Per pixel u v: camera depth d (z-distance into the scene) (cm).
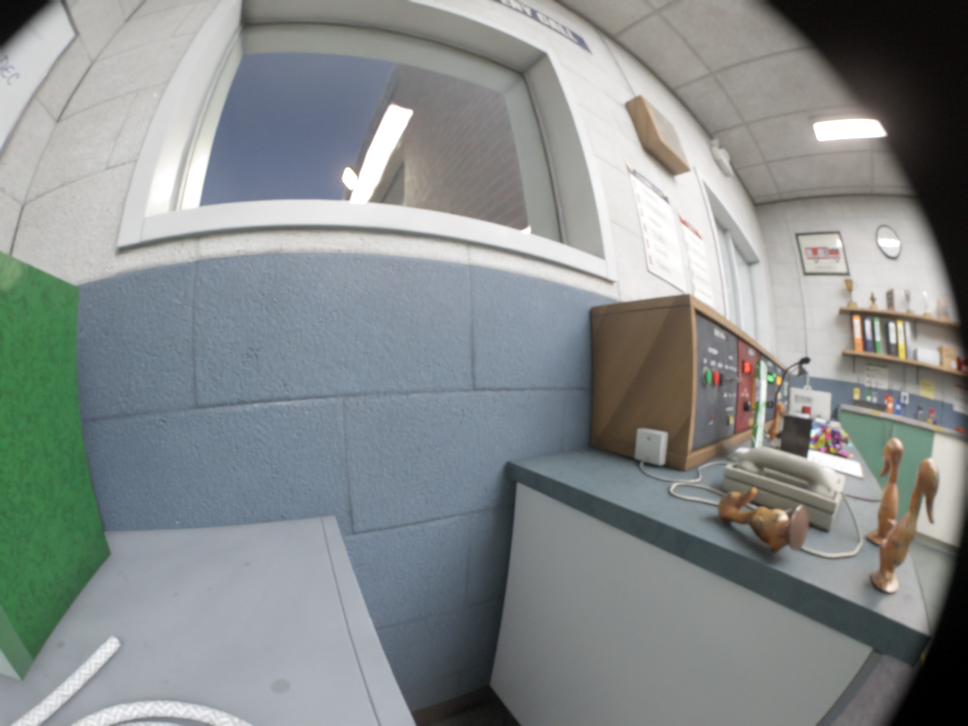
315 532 42.5
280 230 39.5
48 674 9.3
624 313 52.3
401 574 55.0
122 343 34.0
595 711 33.7
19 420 15.1
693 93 64.6
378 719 15.3
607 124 57.1
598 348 60.4
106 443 35.0
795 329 140.8
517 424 58.1
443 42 47.3
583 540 41.0
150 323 35.3
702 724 16.3
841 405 89.0
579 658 39.5
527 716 50.4
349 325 45.5
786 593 12.6
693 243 77.7
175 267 35.1
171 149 30.9
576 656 40.2
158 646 18.1
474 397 54.1
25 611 11.0
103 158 24.0
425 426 52.0
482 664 67.9
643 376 50.6
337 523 49.6
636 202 63.3
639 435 50.6
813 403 98.2
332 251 42.8
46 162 17.2
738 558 18.7
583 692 37.2
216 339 39.3
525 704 51.6
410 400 50.4
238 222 36.0
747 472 28.2
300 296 42.4
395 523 52.9
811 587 10.0
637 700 27.1
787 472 22.4
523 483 53.7
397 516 52.9
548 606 47.9
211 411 40.8
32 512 15.9
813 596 9.6
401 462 51.6
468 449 55.3
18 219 18.4
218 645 20.2
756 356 62.2
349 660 20.6
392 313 47.3
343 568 33.9
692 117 83.6
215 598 26.3
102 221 28.0
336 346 45.4
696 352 40.1
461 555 58.8
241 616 24.4
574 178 59.9
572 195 62.6
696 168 78.5
